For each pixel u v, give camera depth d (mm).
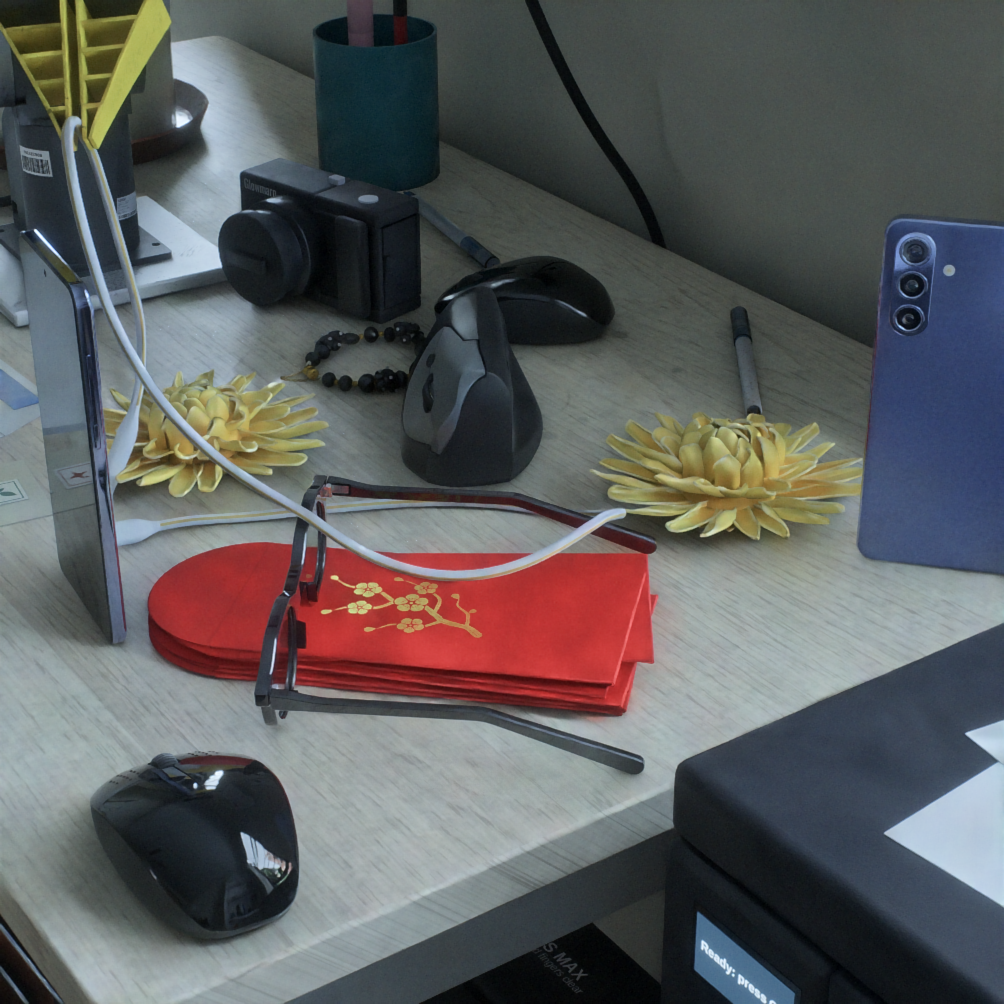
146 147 1354
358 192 1121
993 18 986
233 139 1406
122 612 824
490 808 737
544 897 797
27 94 1123
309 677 807
